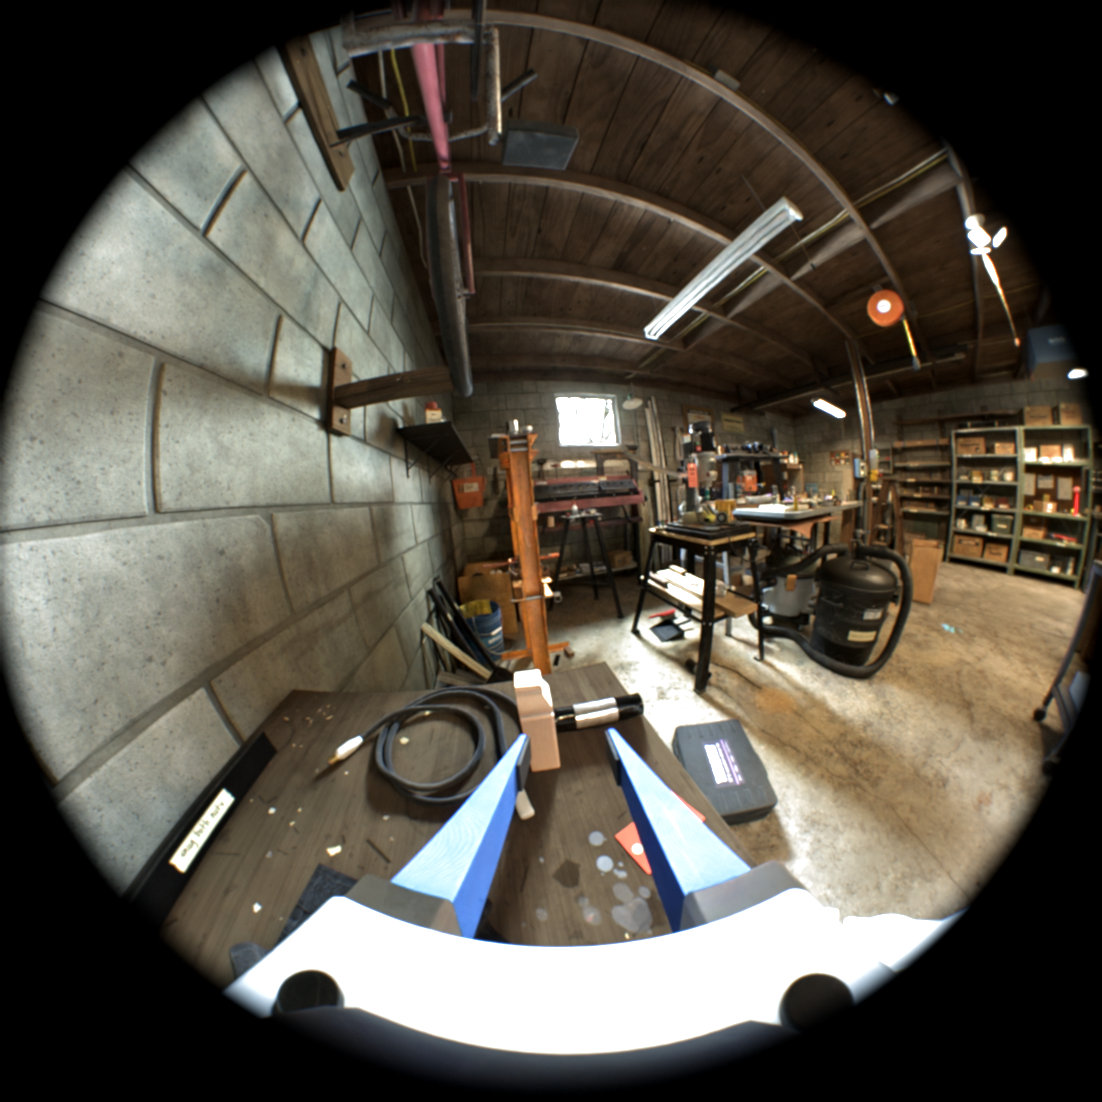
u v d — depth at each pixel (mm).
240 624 205
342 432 503
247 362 202
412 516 1099
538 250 1009
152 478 91
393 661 675
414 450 1174
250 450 243
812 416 3206
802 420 3441
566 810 147
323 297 340
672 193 556
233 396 192
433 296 484
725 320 1418
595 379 2838
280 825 79
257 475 262
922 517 1550
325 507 464
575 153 410
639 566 2676
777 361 2027
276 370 270
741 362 2155
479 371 2541
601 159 432
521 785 76
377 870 78
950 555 1036
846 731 501
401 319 869
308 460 398
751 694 932
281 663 264
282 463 321
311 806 111
